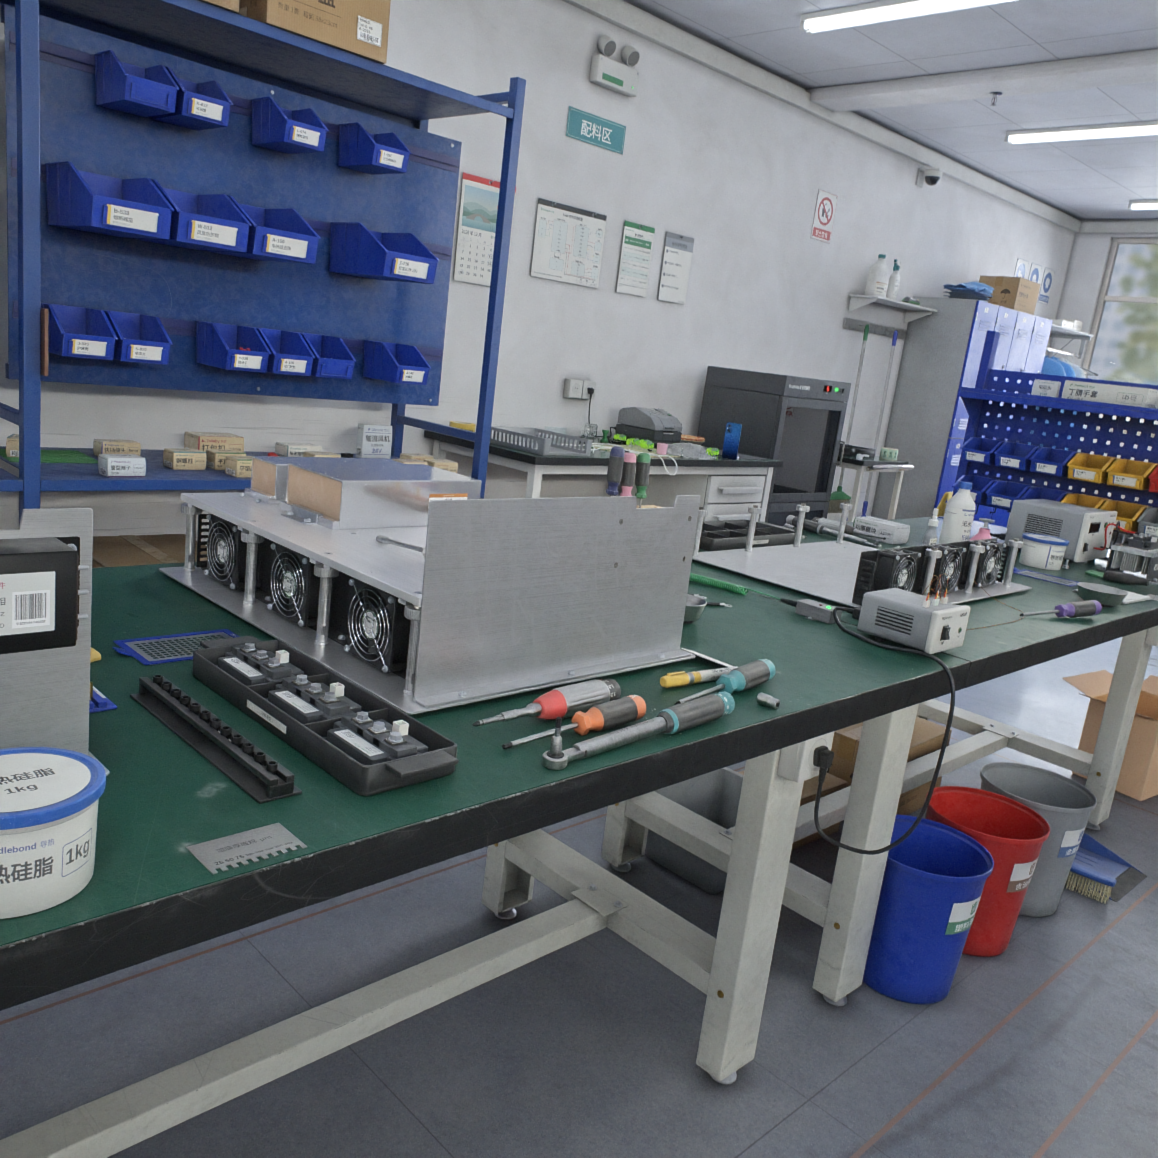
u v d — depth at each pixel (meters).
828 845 2.677
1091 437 3.087
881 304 6.400
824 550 2.381
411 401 3.677
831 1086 1.772
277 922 2.042
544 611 1.199
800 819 2.347
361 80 3.228
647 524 1.295
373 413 3.996
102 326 2.761
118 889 0.702
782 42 4.659
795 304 5.767
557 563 1.196
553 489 4.785
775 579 1.976
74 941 0.659
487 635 1.144
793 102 5.261
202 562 1.525
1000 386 3.271
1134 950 2.353
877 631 1.620
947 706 3.333
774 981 2.052
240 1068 1.372
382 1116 1.580
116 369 2.942
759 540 2.354
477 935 2.080
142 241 2.909
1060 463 3.022
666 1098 1.693
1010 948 2.291
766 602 1.814
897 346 6.661
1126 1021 2.076
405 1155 1.512
